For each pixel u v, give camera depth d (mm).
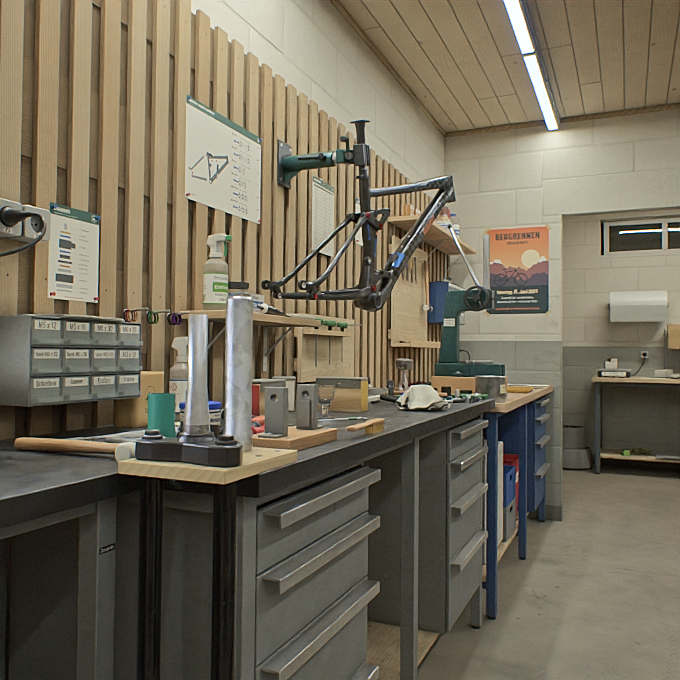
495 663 2362
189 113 1910
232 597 934
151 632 981
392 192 2432
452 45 3429
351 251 3031
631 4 3013
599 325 6763
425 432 1781
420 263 3906
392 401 2340
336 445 1294
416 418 1855
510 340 4566
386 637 2173
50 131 1451
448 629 2197
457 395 2652
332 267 2102
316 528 1262
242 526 1024
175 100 1868
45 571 1240
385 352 3454
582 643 2534
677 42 3372
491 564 2757
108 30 1614
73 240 1510
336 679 1348
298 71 2669
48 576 1237
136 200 1705
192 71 1956
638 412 6597
